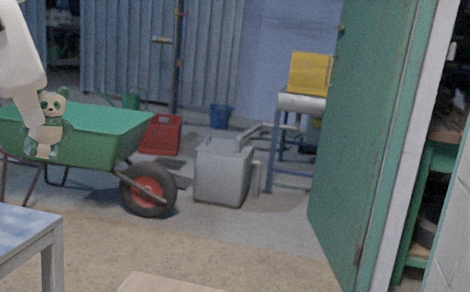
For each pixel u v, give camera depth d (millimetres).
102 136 2445
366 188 2101
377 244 2107
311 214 3034
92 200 3037
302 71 3270
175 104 5324
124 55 6075
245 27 5742
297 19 5588
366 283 2176
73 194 3096
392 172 1994
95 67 6226
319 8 5500
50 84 6870
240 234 2801
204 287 802
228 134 5156
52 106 422
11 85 322
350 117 2410
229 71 5863
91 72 6243
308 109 3267
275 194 3519
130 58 6096
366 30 2280
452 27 1811
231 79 5902
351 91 2430
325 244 2663
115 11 5924
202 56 5890
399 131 1937
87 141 2484
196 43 5843
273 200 3396
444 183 3240
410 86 1875
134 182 2724
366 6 2311
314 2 5492
